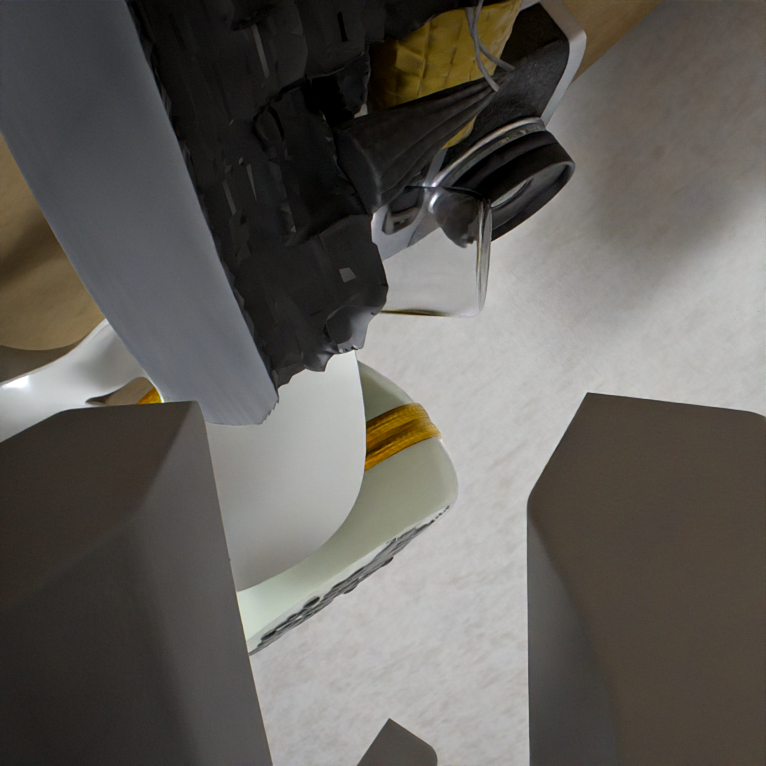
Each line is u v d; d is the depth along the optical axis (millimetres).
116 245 185
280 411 376
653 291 504
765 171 469
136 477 76
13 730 60
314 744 674
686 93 474
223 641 98
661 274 501
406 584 608
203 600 91
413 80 164
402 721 637
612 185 499
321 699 660
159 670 76
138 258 176
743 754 51
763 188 471
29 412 342
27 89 167
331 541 406
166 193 134
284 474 388
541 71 349
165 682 77
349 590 493
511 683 596
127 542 70
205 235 132
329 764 673
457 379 559
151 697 75
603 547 68
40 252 312
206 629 91
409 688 628
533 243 522
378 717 644
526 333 536
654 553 68
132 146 133
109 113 133
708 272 491
